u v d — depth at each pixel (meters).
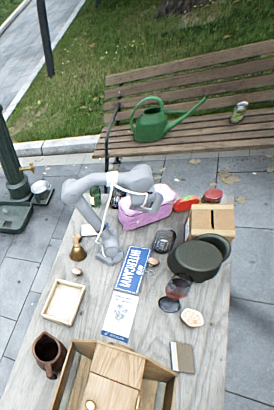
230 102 1.688
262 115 1.636
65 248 1.258
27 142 3.134
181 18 3.413
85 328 1.007
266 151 1.961
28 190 2.618
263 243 1.615
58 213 2.435
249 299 1.480
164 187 1.085
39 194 2.524
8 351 1.860
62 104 3.353
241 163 1.987
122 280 1.050
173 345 0.857
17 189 2.534
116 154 1.940
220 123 1.715
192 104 1.786
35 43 5.464
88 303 1.059
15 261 2.307
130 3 4.376
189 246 0.875
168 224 1.119
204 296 0.911
